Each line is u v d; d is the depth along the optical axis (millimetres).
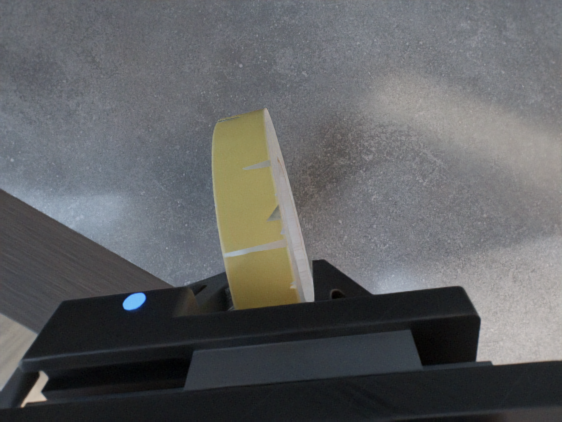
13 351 401
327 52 215
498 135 213
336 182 219
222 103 220
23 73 225
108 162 226
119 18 220
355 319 69
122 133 224
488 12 209
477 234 217
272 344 70
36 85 225
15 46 225
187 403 60
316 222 221
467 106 213
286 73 217
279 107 218
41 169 228
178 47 219
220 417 58
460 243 217
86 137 225
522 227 215
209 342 71
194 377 67
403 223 218
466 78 212
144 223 227
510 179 214
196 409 59
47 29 223
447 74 212
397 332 68
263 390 60
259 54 217
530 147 212
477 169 214
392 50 213
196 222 225
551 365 55
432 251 218
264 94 218
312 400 57
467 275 218
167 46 220
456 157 215
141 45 221
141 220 227
